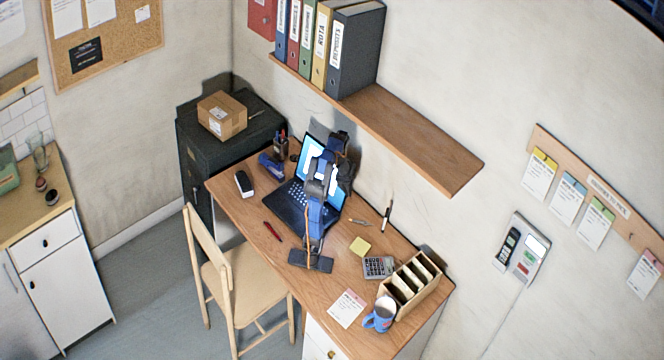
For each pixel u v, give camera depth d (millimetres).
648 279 1006
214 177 2119
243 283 2063
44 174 1775
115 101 2181
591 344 1298
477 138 1482
